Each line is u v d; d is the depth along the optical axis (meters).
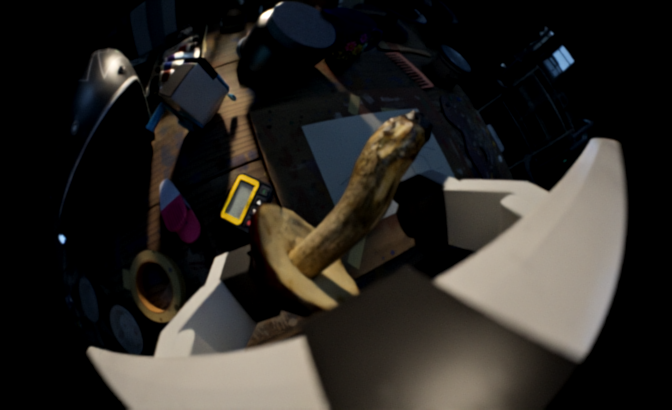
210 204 0.290
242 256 0.058
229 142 0.321
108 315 0.170
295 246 0.063
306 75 0.397
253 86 0.359
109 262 0.202
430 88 0.502
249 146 0.329
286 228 0.063
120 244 0.221
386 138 0.057
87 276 0.165
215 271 0.055
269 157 0.324
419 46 0.573
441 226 0.059
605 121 0.648
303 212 0.317
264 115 0.339
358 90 0.410
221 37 0.375
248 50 0.292
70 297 0.102
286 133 0.342
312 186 0.331
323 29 0.301
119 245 0.220
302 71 0.344
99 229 0.166
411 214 0.062
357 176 0.056
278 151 0.330
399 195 0.066
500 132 1.931
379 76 0.454
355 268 0.317
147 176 0.264
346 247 0.054
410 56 0.529
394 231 0.349
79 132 0.068
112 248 0.212
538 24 0.283
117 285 0.199
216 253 0.276
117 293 0.195
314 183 0.333
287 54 0.288
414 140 0.057
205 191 0.292
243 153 0.323
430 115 0.452
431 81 0.516
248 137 0.332
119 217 0.230
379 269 0.335
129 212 0.240
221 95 0.286
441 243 0.062
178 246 0.260
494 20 0.392
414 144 0.057
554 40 0.330
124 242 0.225
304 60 0.309
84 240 0.180
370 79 0.442
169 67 0.284
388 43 0.503
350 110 0.388
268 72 0.324
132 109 0.179
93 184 0.204
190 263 0.260
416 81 0.476
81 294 0.132
